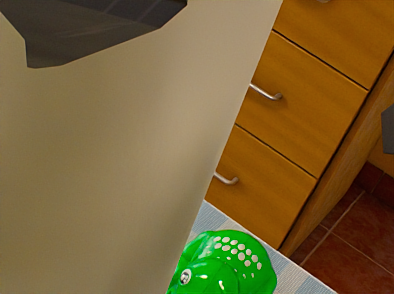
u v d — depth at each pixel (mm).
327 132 1696
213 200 1889
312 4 1618
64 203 226
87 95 208
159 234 252
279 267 510
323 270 1991
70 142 216
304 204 1795
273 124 1750
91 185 225
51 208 227
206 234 465
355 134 1689
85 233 235
